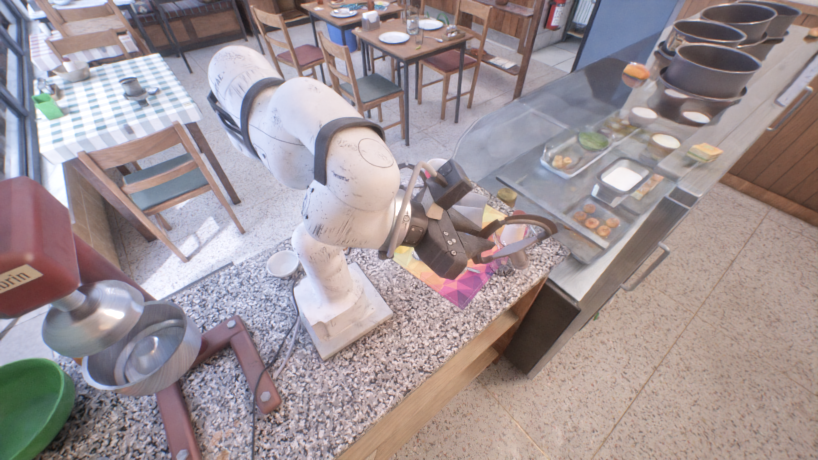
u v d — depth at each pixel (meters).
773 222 2.262
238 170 2.611
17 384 0.625
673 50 0.983
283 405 0.636
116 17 2.613
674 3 2.349
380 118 3.063
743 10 1.080
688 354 1.654
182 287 1.893
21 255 0.297
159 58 2.207
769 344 1.691
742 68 0.860
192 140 2.885
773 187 2.321
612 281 0.860
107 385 0.446
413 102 3.353
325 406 0.635
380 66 3.930
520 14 2.746
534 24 2.766
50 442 0.565
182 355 0.469
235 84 0.363
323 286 0.622
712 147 0.653
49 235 0.337
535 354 1.348
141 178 1.835
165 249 2.081
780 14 1.158
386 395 0.649
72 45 2.232
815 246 2.123
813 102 1.991
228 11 4.192
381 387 0.658
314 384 0.662
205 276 1.943
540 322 1.210
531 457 1.366
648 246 0.735
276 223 2.234
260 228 2.203
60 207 0.393
